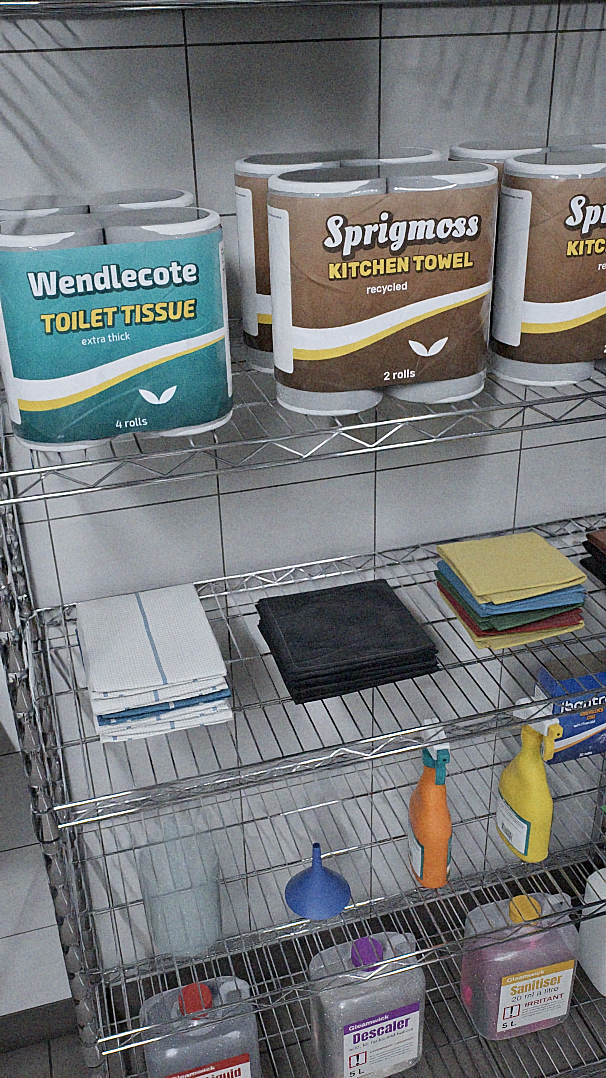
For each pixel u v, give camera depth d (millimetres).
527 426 1027
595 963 1744
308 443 1463
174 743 1645
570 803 2007
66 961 1188
